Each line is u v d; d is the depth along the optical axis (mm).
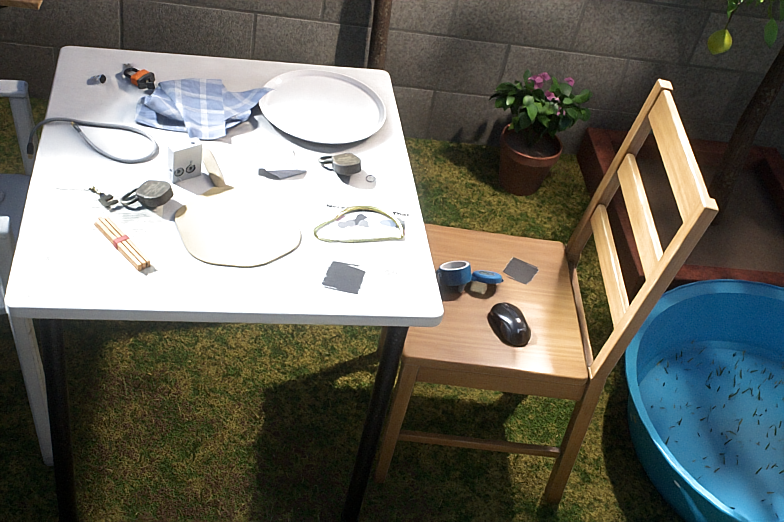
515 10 3012
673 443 2503
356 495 2091
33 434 2205
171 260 1667
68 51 2077
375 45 2974
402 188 1923
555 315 2126
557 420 2498
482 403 2497
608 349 1958
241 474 2220
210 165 1860
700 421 2575
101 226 1676
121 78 2037
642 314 1879
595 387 2024
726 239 3072
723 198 3047
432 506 2243
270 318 1624
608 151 3224
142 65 2085
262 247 1723
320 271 1709
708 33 3108
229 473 2216
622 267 2909
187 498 2151
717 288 2706
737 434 2564
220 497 2167
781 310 2738
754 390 2695
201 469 2211
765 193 3304
